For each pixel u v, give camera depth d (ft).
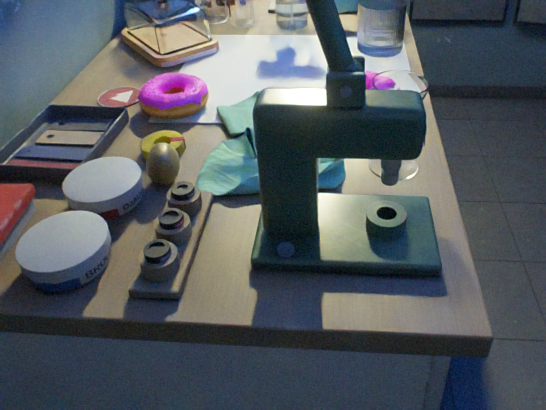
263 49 3.206
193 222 1.849
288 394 1.717
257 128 1.530
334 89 1.445
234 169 2.125
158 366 1.686
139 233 1.864
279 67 2.984
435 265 1.641
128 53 3.224
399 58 3.054
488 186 6.655
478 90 8.541
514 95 8.542
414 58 3.073
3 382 1.811
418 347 1.516
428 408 1.726
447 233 1.833
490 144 7.461
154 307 1.587
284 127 1.516
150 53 3.047
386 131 1.498
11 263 1.751
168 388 1.750
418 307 1.568
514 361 4.578
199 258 1.756
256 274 1.691
